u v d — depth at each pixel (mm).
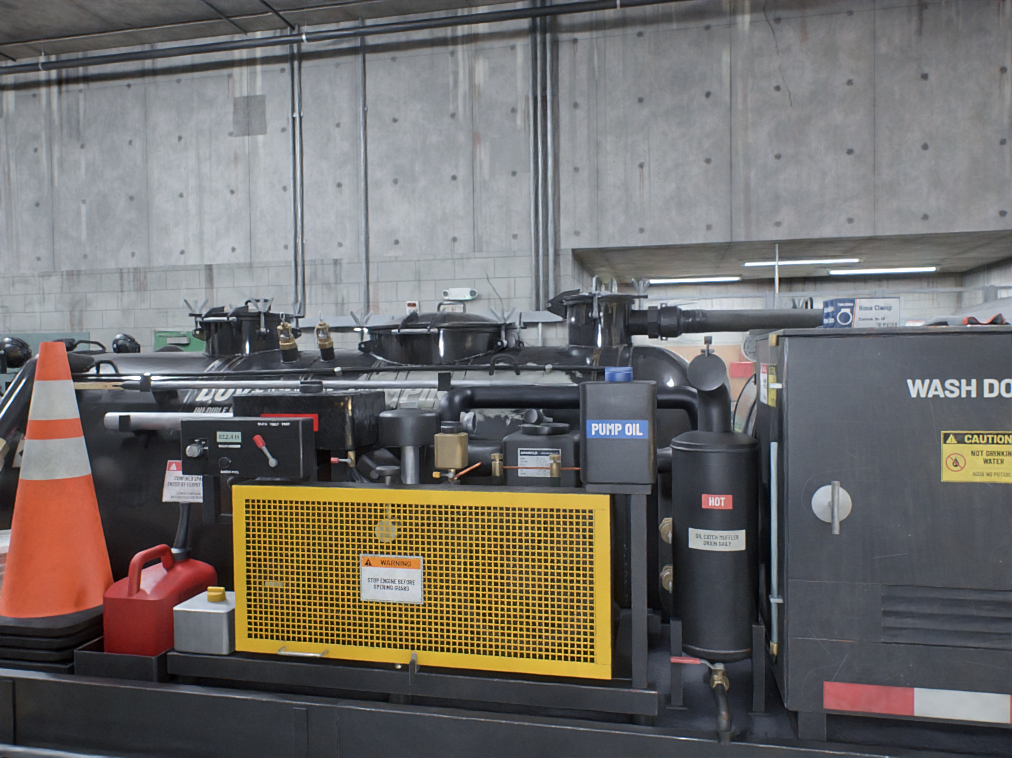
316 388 1956
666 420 2202
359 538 1676
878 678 1401
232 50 7670
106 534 2471
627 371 1579
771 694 1693
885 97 6804
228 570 2399
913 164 6770
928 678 1383
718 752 1415
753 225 7072
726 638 1583
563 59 7405
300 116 8003
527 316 7446
